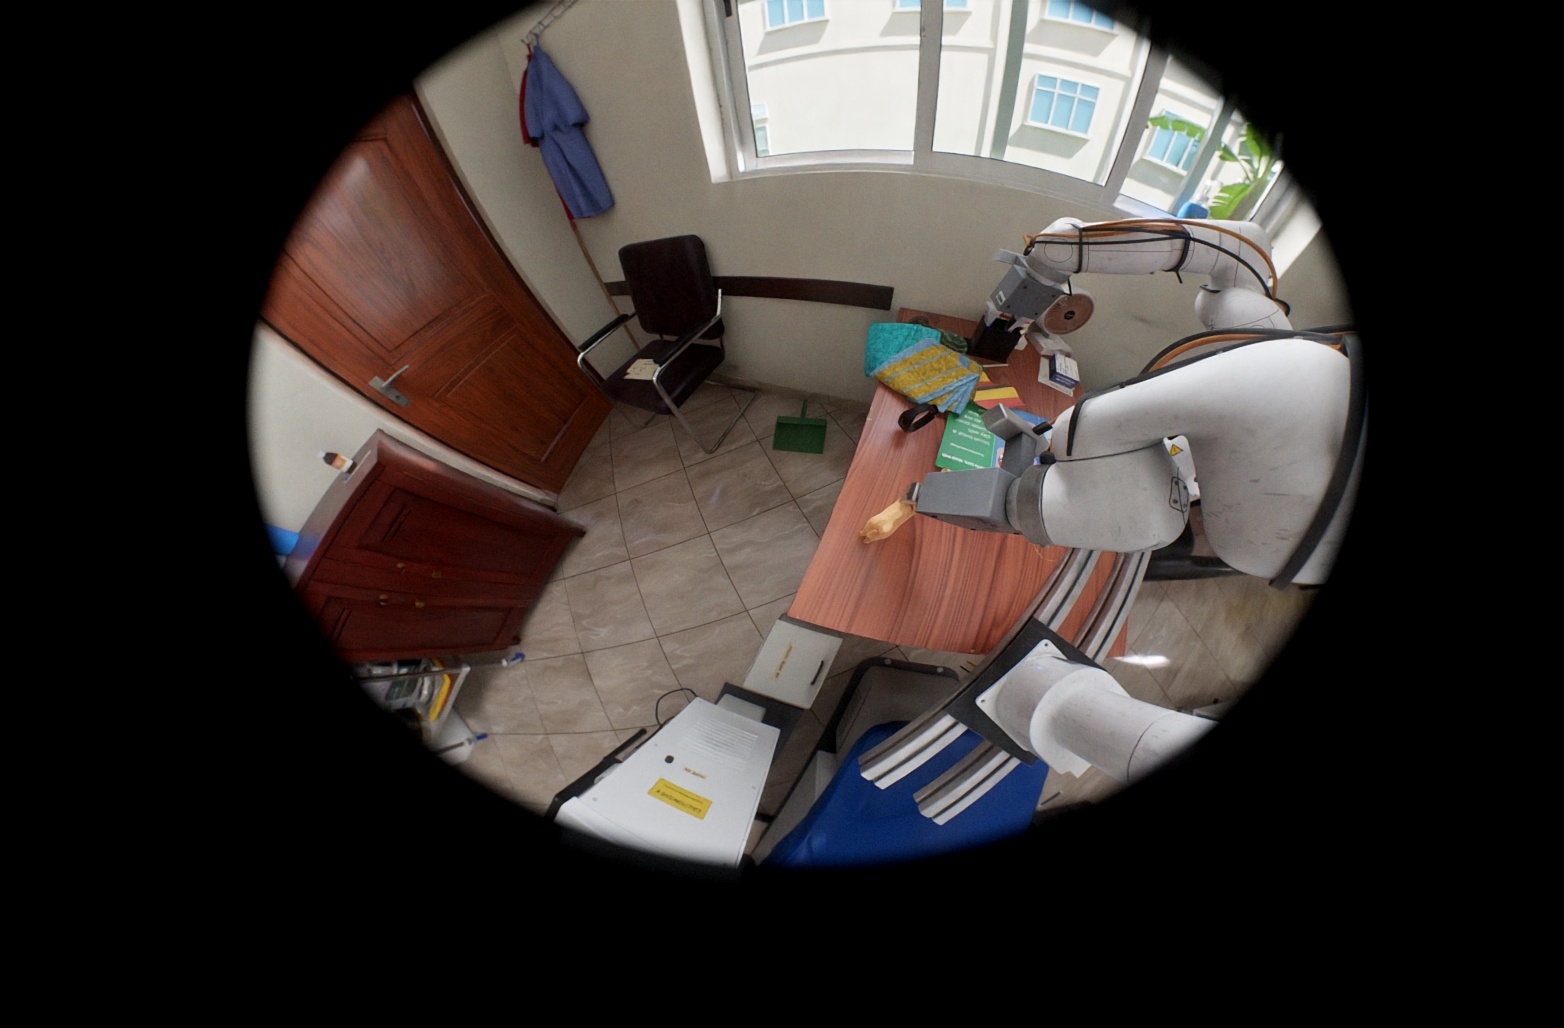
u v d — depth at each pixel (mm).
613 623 706
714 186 614
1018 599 257
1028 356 626
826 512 1065
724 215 705
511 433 867
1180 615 399
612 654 609
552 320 1012
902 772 91
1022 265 344
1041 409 495
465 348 621
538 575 708
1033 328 697
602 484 1174
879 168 536
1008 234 502
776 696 471
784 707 506
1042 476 151
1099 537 99
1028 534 146
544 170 556
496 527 571
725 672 608
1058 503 128
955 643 231
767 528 1026
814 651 581
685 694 529
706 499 1123
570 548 923
